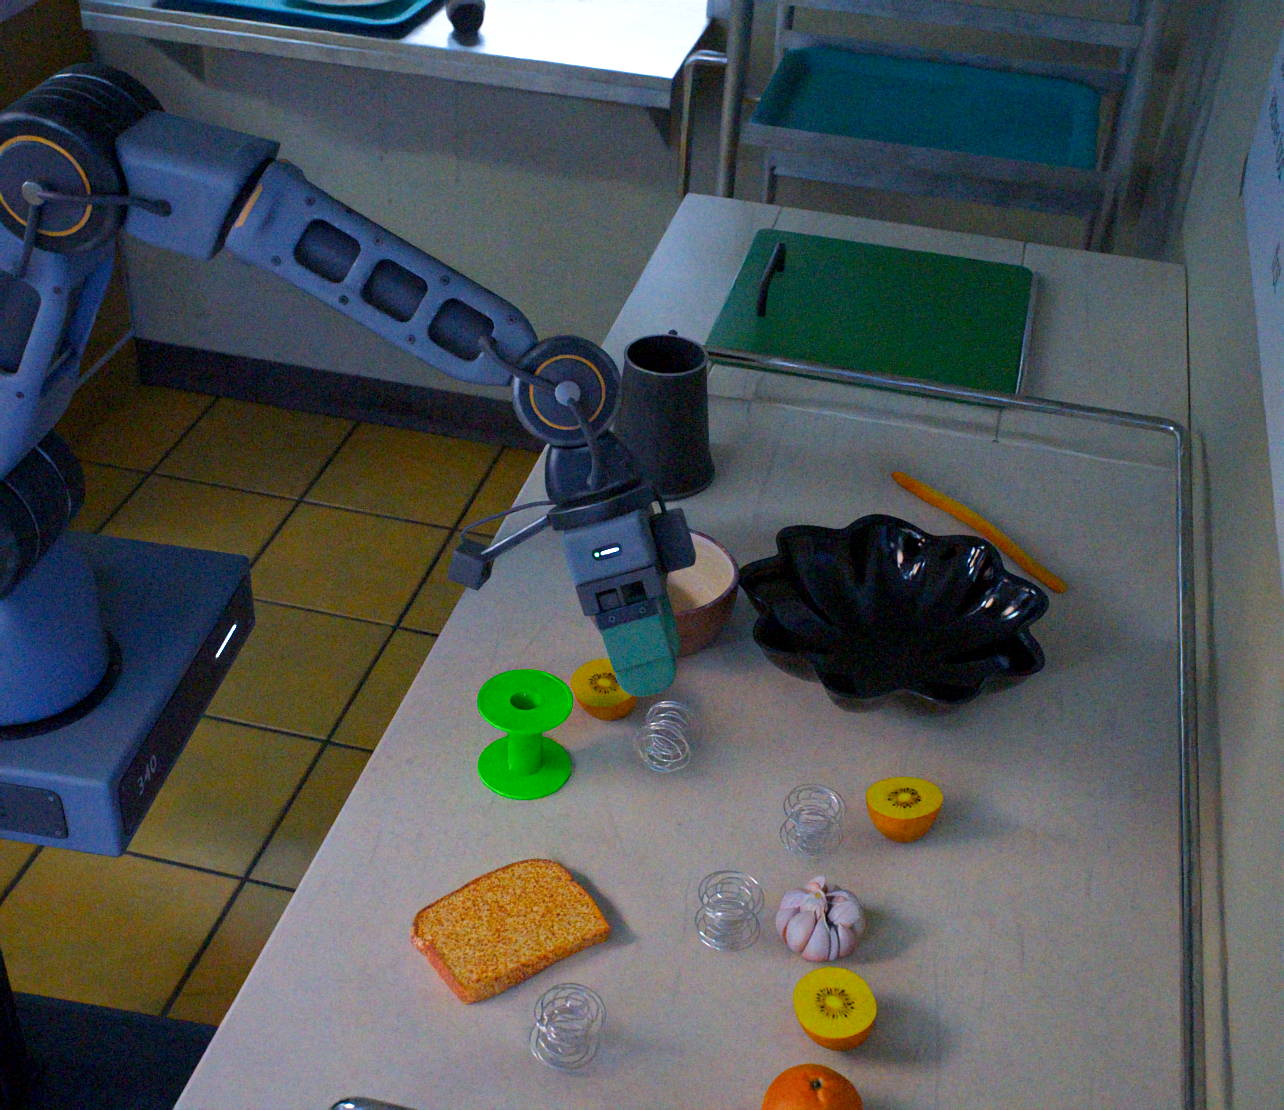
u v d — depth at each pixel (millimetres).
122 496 3262
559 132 3058
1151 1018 1126
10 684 1286
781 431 1700
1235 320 1578
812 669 1318
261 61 3123
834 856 1232
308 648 2920
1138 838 1260
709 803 1270
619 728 1333
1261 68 1724
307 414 3531
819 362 1682
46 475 1253
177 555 1502
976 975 1149
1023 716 1366
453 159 3141
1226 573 1369
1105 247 2205
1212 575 1435
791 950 1159
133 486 3291
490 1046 1084
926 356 1817
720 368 1797
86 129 1022
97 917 2419
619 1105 1053
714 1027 1104
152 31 2808
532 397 1059
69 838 1310
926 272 1978
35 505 1237
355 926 1159
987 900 1204
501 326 1057
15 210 1053
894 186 2638
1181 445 1586
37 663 1284
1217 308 1714
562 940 1140
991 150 2304
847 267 1980
